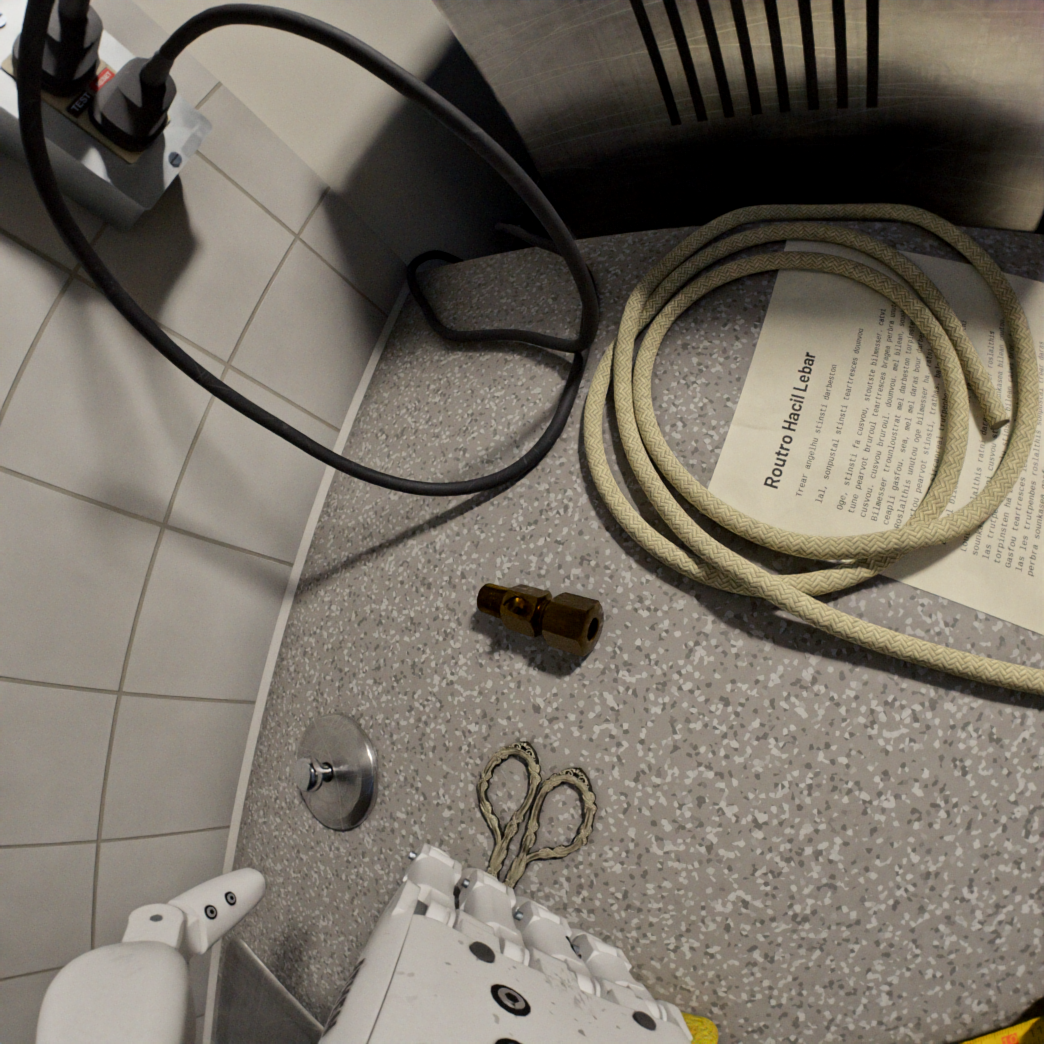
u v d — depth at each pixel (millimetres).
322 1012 195
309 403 294
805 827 136
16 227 127
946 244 162
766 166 224
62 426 168
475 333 276
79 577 183
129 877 199
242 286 236
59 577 174
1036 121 118
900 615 142
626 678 186
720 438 196
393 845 210
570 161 267
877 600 148
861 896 118
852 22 125
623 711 182
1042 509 122
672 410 211
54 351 158
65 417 168
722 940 134
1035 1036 63
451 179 376
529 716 200
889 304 172
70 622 180
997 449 136
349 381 319
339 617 273
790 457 179
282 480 286
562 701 195
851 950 111
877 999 99
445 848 198
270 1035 202
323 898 220
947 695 126
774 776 148
